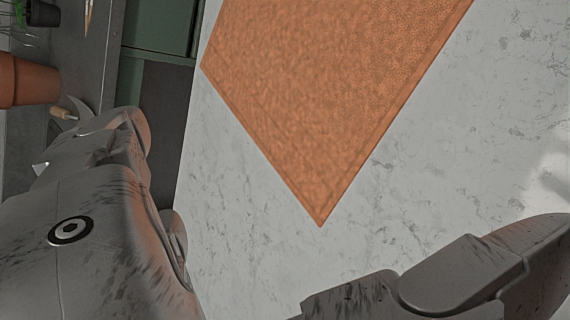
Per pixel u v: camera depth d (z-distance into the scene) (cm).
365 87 48.5
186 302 7.9
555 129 34.6
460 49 40.5
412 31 43.9
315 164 54.7
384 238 47.2
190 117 80.5
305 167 56.1
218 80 72.1
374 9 47.5
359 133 49.2
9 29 121.2
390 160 46.5
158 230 9.2
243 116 66.7
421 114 43.6
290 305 59.3
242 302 68.1
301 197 56.8
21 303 6.8
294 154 57.7
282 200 60.4
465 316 7.9
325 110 53.3
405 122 45.1
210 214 75.3
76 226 8.1
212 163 74.6
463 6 39.8
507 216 37.4
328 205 53.1
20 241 8.0
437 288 8.6
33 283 7.1
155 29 97.7
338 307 8.7
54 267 7.3
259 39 63.4
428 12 42.5
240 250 68.4
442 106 41.9
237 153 68.8
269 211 62.6
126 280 7.2
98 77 94.4
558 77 34.4
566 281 10.1
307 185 55.9
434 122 42.6
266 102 62.3
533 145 35.8
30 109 130.6
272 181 62.0
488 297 8.9
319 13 53.9
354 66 49.7
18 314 6.7
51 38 125.7
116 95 98.1
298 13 56.9
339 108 51.5
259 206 64.5
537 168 35.6
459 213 40.7
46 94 116.5
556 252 9.4
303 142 56.4
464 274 8.8
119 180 9.8
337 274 52.6
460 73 40.5
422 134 43.6
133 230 8.3
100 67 93.3
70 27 110.5
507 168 37.4
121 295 7.0
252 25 64.7
